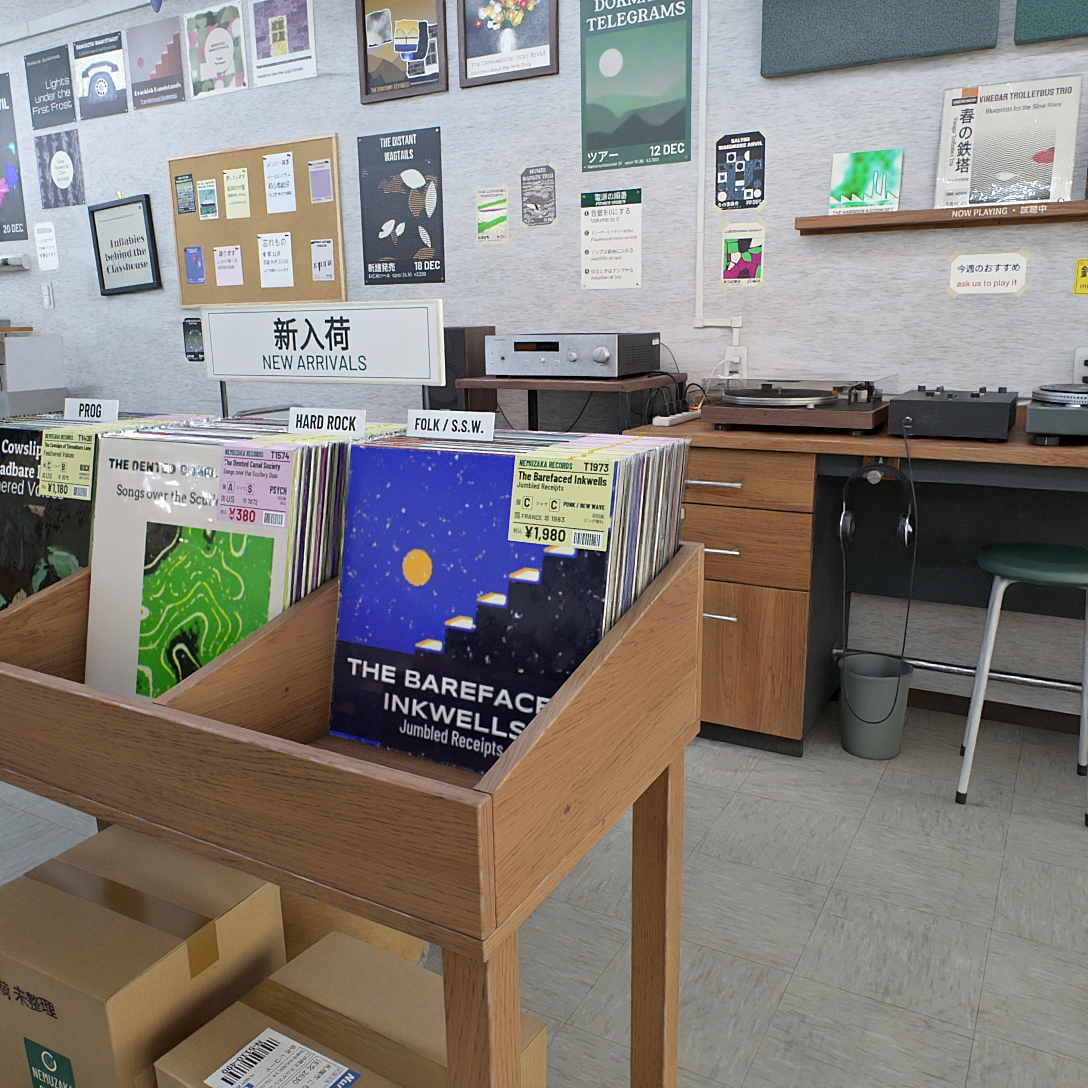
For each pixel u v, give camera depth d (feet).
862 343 8.864
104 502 3.727
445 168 10.658
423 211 10.913
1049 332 8.092
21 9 13.530
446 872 2.262
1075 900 6.230
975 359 8.420
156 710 2.726
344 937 4.373
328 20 11.007
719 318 9.483
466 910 2.256
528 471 2.994
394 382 3.811
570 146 9.873
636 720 2.948
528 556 2.993
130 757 2.802
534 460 2.983
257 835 2.585
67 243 14.085
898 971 5.600
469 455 3.103
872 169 8.474
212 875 4.527
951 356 8.512
